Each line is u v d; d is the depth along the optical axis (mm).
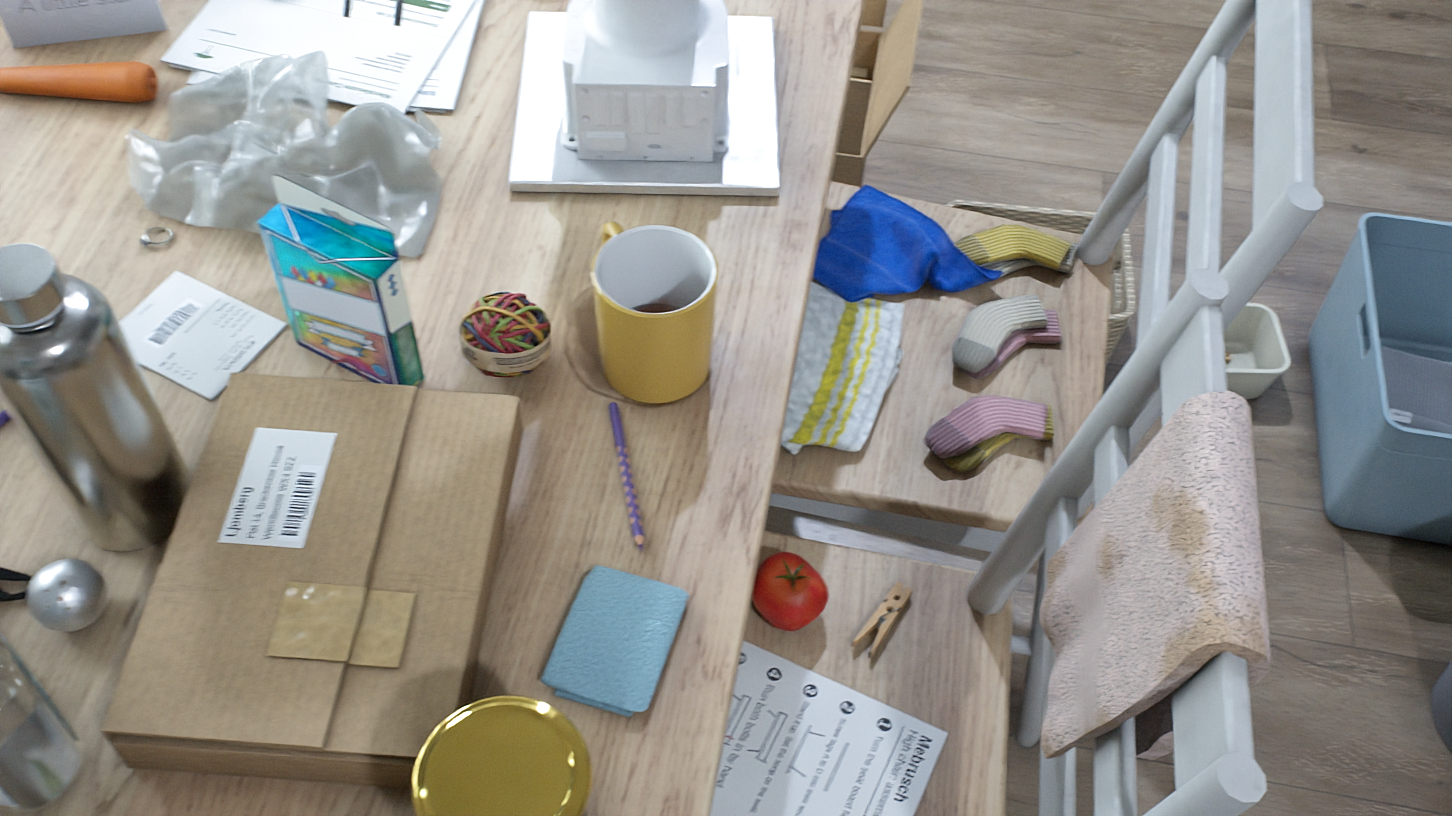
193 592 839
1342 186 2211
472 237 1074
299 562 853
